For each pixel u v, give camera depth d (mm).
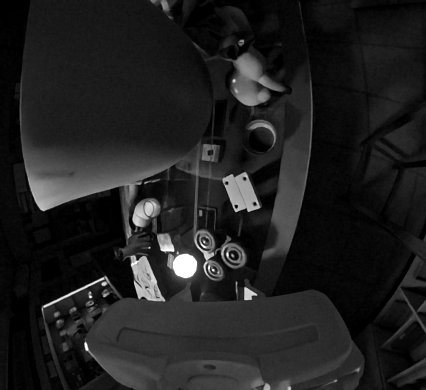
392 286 525
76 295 1388
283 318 86
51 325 1023
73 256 2075
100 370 765
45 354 536
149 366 55
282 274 1152
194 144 208
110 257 2185
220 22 100
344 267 810
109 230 3279
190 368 57
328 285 911
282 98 436
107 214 2651
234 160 657
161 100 98
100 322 86
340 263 827
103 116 73
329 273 895
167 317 102
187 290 151
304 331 71
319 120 675
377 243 613
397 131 326
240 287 147
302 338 67
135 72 65
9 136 975
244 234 734
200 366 56
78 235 2994
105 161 107
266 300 108
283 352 60
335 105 561
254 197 202
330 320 69
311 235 937
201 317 101
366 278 691
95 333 72
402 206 435
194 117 147
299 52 98
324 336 59
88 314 1399
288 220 198
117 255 334
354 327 761
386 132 258
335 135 645
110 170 122
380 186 533
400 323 387
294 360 52
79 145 75
